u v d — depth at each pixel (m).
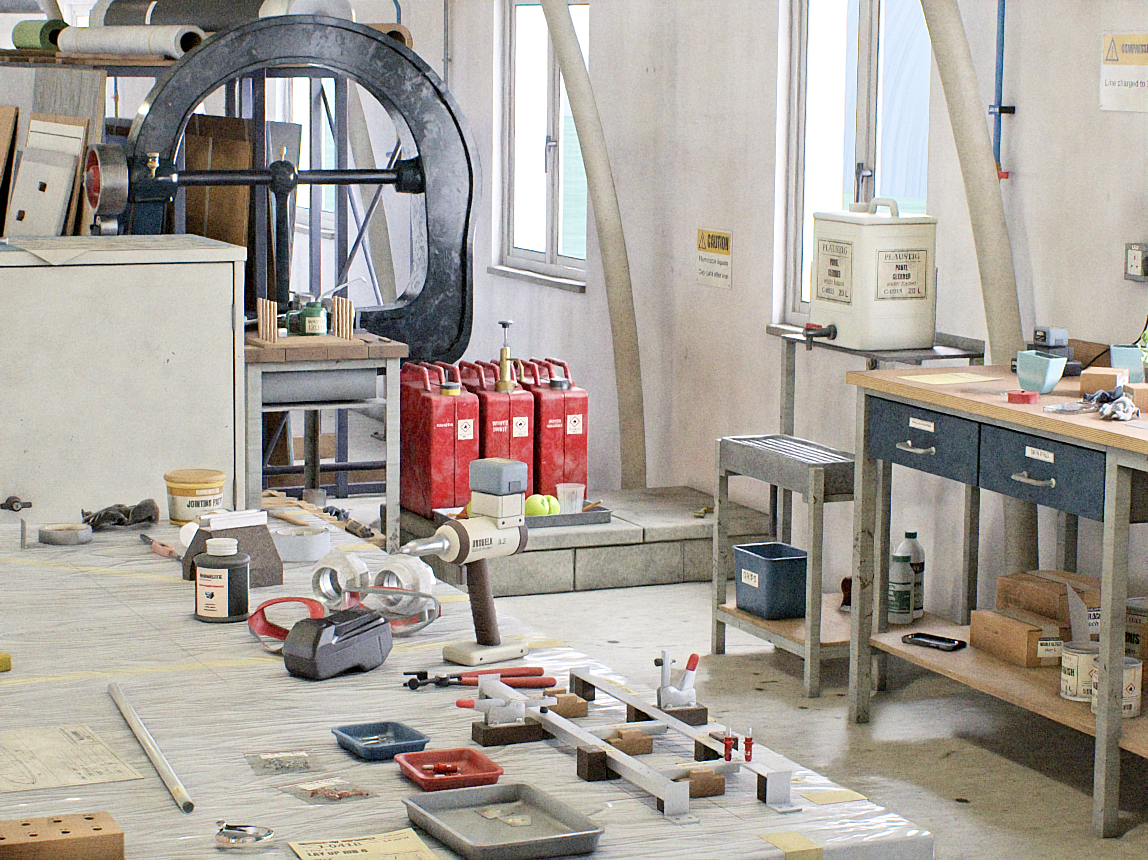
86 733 3.608
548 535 8.289
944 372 6.682
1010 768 6.357
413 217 9.362
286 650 3.951
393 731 3.605
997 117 7.272
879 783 6.214
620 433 9.310
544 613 8.036
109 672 3.966
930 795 6.119
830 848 3.140
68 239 6.367
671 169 9.243
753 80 8.662
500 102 10.709
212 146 10.153
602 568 8.385
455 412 8.460
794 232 8.562
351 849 3.103
